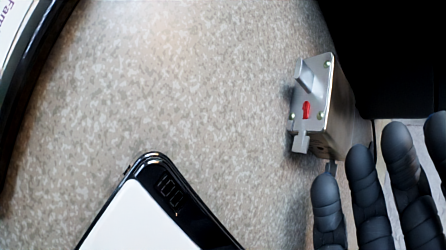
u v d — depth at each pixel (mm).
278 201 117
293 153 124
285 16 122
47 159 51
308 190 136
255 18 106
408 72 115
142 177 58
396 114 148
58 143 54
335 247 84
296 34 128
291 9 126
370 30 124
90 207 60
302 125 108
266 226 111
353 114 122
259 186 107
